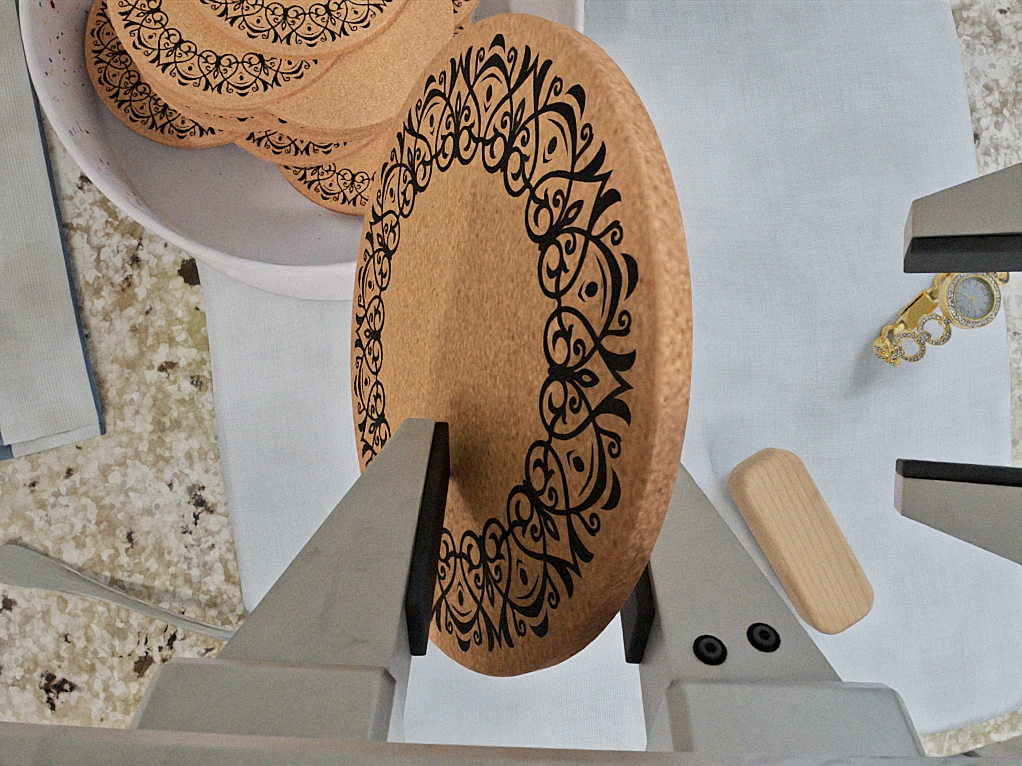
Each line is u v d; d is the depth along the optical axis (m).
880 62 0.369
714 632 0.075
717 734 0.064
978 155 0.375
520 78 0.092
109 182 0.285
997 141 0.376
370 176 0.336
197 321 0.341
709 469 0.363
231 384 0.342
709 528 0.088
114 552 0.338
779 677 0.071
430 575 0.087
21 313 0.328
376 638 0.073
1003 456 0.376
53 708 0.336
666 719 0.068
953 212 0.079
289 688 0.066
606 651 0.359
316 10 0.280
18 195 0.329
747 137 0.363
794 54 0.365
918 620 0.373
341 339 0.347
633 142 0.073
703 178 0.362
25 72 0.330
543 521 0.087
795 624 0.077
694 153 0.361
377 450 0.139
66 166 0.336
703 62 0.361
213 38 0.277
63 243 0.332
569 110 0.082
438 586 0.114
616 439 0.075
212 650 0.343
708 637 0.075
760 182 0.364
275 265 0.283
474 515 0.103
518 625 0.092
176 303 0.340
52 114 0.276
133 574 0.339
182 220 0.334
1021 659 0.378
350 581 0.079
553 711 0.357
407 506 0.089
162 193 0.334
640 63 0.358
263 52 0.278
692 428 0.362
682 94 0.360
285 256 0.338
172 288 0.340
